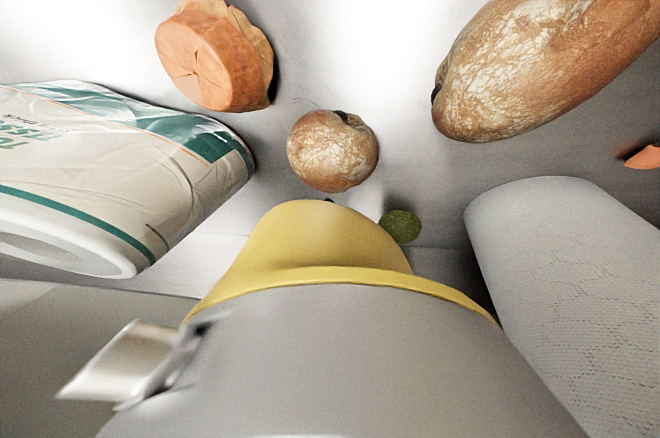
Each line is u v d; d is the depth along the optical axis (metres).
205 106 0.198
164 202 0.187
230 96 0.185
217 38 0.167
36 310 0.402
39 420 0.280
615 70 0.143
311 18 0.185
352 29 0.184
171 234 0.197
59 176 0.155
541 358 0.151
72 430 0.266
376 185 0.290
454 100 0.166
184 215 0.204
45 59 0.266
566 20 0.130
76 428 0.267
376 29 0.181
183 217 0.204
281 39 0.198
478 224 0.249
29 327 0.377
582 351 0.138
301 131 0.211
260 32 0.190
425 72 0.193
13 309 0.411
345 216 0.074
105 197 0.161
